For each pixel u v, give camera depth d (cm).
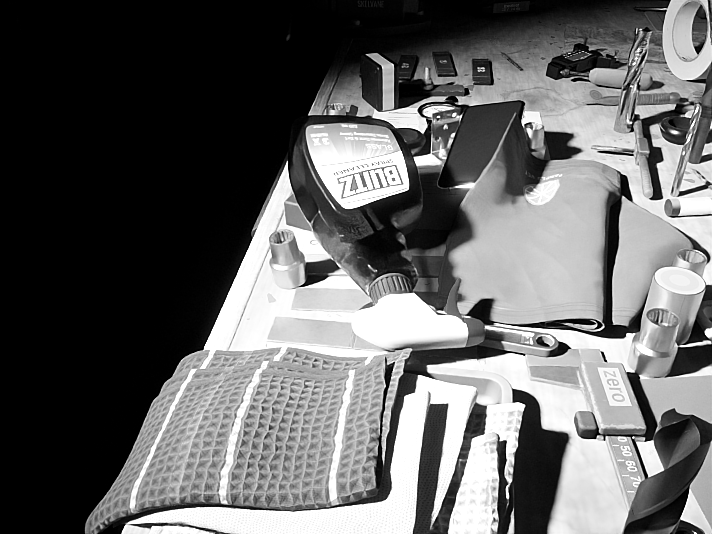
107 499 41.5
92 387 177.5
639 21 121.1
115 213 249.4
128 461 44.5
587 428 44.5
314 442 40.6
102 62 385.5
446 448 40.5
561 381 49.0
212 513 38.4
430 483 38.7
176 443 41.8
